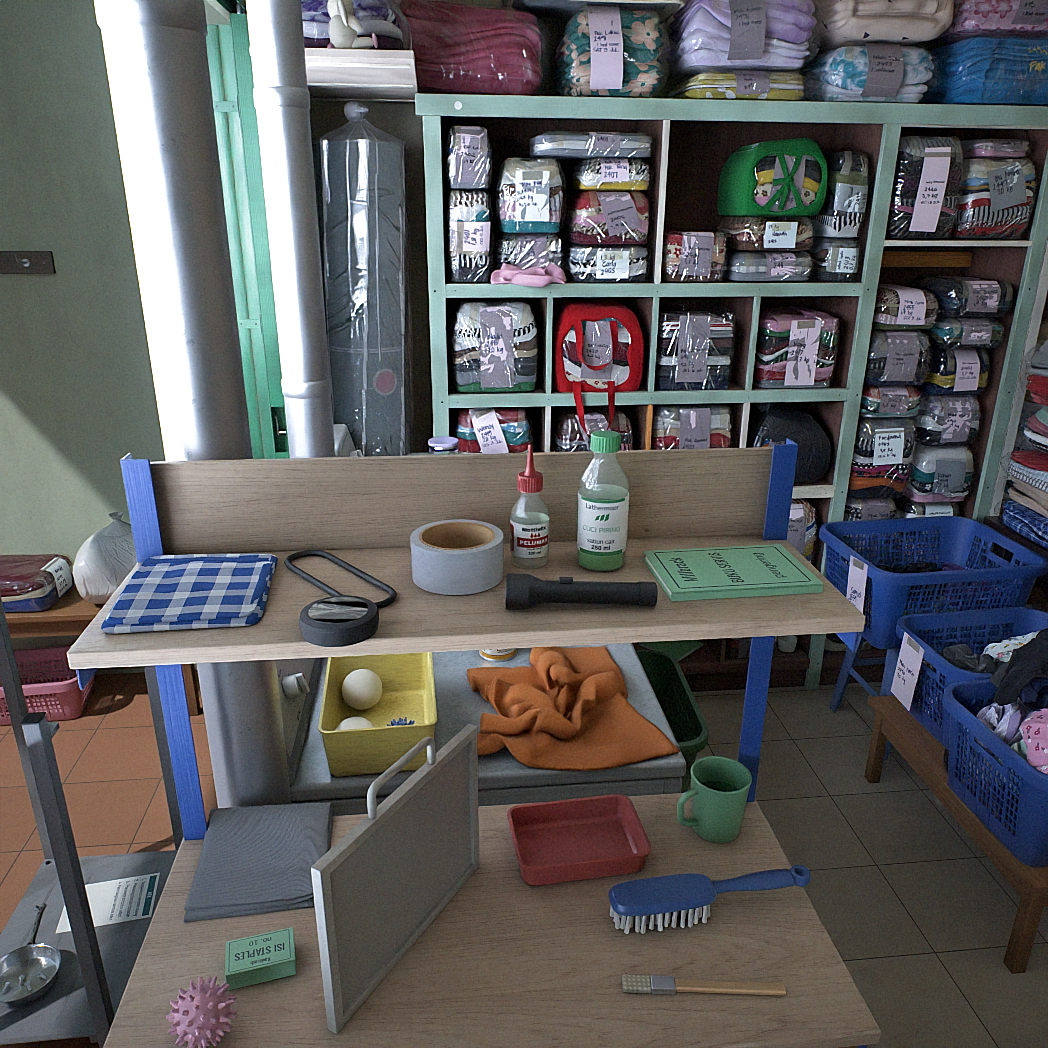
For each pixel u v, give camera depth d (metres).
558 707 1.438
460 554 0.876
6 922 2.198
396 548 1.010
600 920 0.988
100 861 2.236
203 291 0.927
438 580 0.888
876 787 2.730
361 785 1.296
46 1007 1.835
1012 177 2.661
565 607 0.869
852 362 2.822
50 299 2.834
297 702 1.395
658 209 2.596
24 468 3.021
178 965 0.926
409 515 1.000
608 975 0.919
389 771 0.856
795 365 2.807
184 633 0.811
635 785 1.351
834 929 2.198
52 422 2.976
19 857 2.413
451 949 0.949
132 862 2.234
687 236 2.631
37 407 2.952
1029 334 2.852
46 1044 1.885
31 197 2.722
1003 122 2.596
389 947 0.920
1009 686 2.076
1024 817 1.971
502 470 0.993
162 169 0.873
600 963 0.933
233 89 2.113
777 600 0.887
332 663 1.473
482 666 1.617
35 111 2.639
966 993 2.024
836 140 2.882
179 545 0.982
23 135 2.659
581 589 0.856
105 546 2.857
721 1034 0.855
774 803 2.654
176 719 1.042
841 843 2.491
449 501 0.999
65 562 2.990
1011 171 2.658
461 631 0.819
